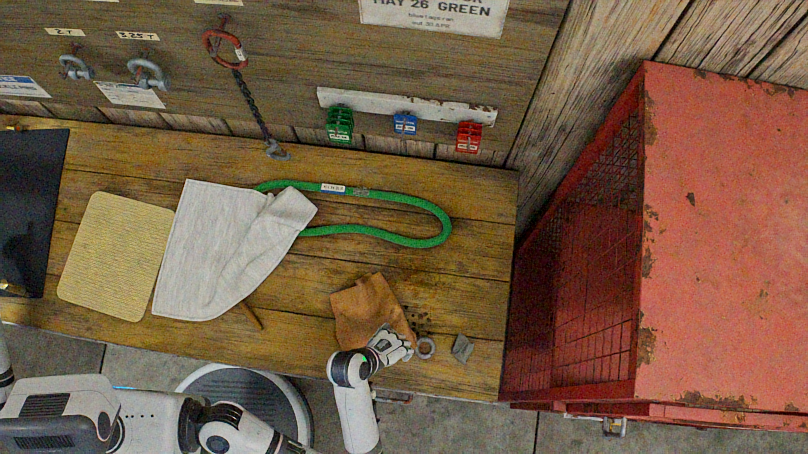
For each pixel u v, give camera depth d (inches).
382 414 92.06
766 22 35.82
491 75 45.67
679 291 36.95
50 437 36.72
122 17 43.85
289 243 61.92
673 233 37.93
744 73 41.74
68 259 62.31
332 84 50.53
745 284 36.97
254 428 48.29
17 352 95.02
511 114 51.24
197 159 65.19
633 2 36.81
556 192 67.54
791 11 34.23
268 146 65.46
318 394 92.97
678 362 35.81
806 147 39.39
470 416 91.77
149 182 64.60
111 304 61.00
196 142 65.71
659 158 39.28
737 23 36.59
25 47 49.76
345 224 62.32
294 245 62.53
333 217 63.22
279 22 42.50
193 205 63.64
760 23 36.05
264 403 82.76
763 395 35.12
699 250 37.61
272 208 61.52
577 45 42.44
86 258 62.32
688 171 39.02
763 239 37.72
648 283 37.12
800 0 33.09
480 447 90.53
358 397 47.10
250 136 67.39
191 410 47.97
